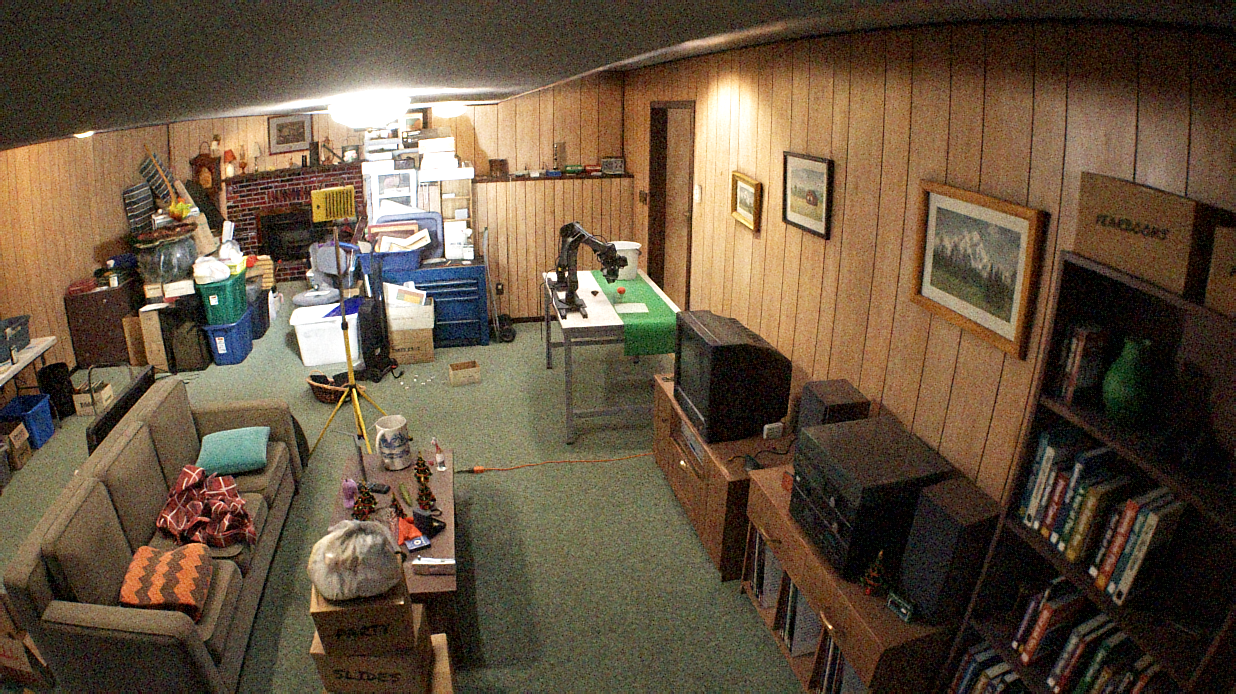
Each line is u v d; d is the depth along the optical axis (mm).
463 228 5779
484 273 5638
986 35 1692
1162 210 960
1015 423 1805
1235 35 805
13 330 3398
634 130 6073
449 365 5075
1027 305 1693
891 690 1819
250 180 7772
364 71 1012
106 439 2402
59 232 4672
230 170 7577
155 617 1649
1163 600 1078
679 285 6208
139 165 6469
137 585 1839
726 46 3565
